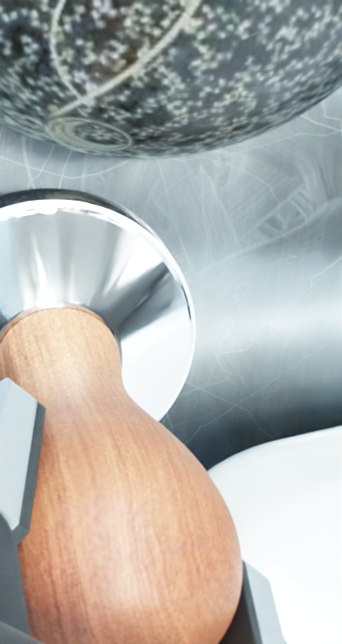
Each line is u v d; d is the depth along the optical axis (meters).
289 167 0.326
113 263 0.203
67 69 0.190
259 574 0.161
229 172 0.318
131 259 0.204
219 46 0.186
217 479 0.293
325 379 0.348
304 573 0.240
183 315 0.213
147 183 0.310
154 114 0.200
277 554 0.251
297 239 0.332
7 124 0.222
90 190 0.304
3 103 0.207
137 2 0.178
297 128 0.324
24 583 0.135
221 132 0.212
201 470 0.149
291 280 0.335
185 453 0.150
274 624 0.150
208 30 0.183
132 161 0.306
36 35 0.185
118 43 0.184
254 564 0.254
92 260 0.201
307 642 0.224
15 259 0.198
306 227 0.332
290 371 0.342
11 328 0.199
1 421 0.137
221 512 0.143
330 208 0.334
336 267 0.340
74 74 0.191
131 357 0.208
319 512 0.257
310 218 0.332
